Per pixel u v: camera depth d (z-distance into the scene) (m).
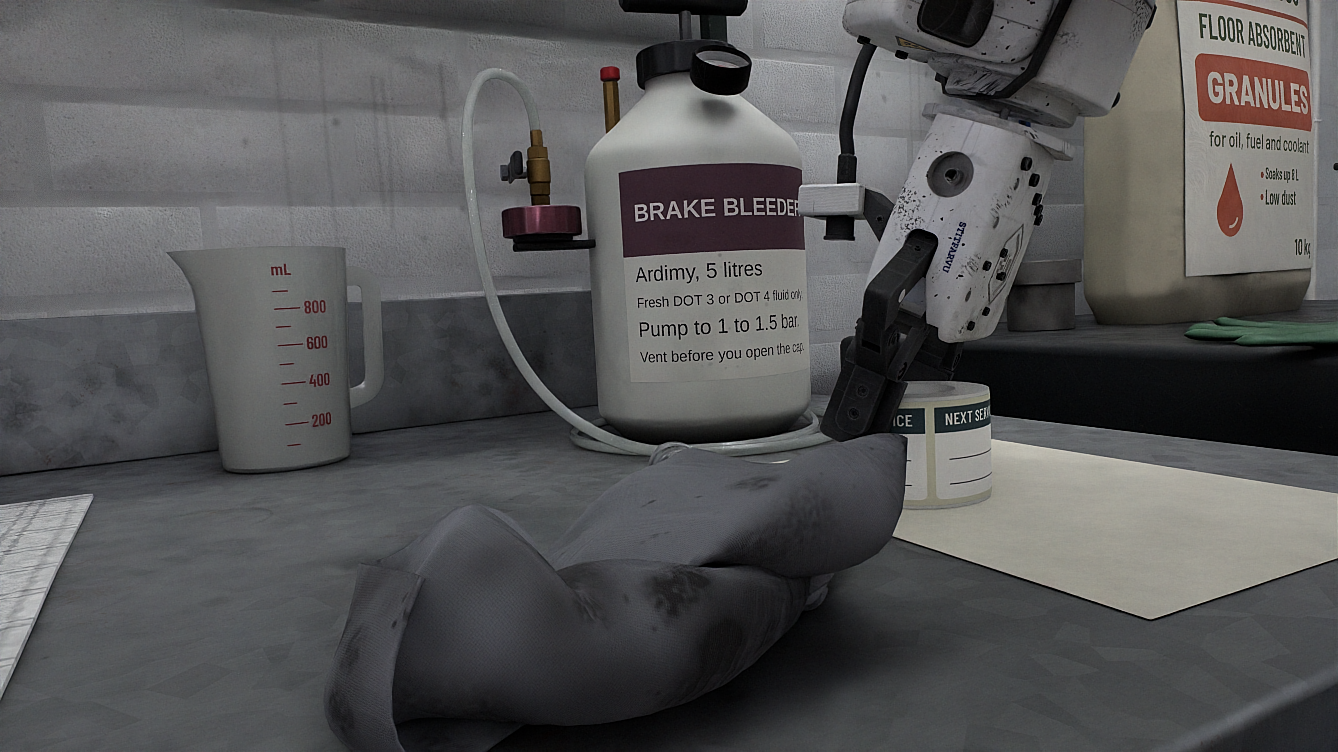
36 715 0.261
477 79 0.898
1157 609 0.293
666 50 0.655
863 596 0.323
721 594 0.225
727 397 0.631
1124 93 0.949
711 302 0.623
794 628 0.296
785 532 0.245
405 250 0.874
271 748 0.234
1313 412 0.618
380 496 0.538
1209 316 0.979
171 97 0.772
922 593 0.322
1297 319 0.919
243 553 0.427
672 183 0.616
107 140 0.750
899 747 0.217
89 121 0.743
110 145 0.751
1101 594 0.309
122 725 0.252
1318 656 0.254
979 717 0.230
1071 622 0.288
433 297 0.889
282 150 0.815
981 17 0.381
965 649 0.272
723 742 0.224
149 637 0.321
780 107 1.078
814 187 0.469
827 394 1.138
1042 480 0.483
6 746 0.243
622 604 0.212
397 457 0.674
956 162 0.410
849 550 0.257
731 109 0.640
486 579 0.217
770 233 0.634
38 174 0.730
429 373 0.838
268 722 0.249
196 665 0.292
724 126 0.621
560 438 0.723
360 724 0.207
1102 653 0.264
